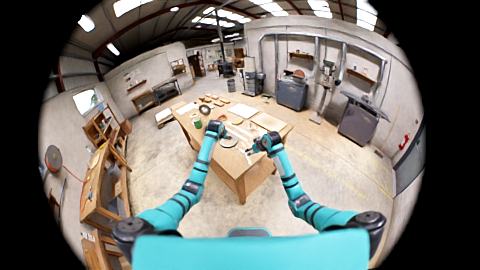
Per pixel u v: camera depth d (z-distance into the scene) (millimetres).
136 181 1690
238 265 60
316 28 1255
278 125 982
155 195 1482
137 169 1914
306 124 2282
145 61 3539
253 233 850
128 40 3121
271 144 441
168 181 1672
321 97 2284
